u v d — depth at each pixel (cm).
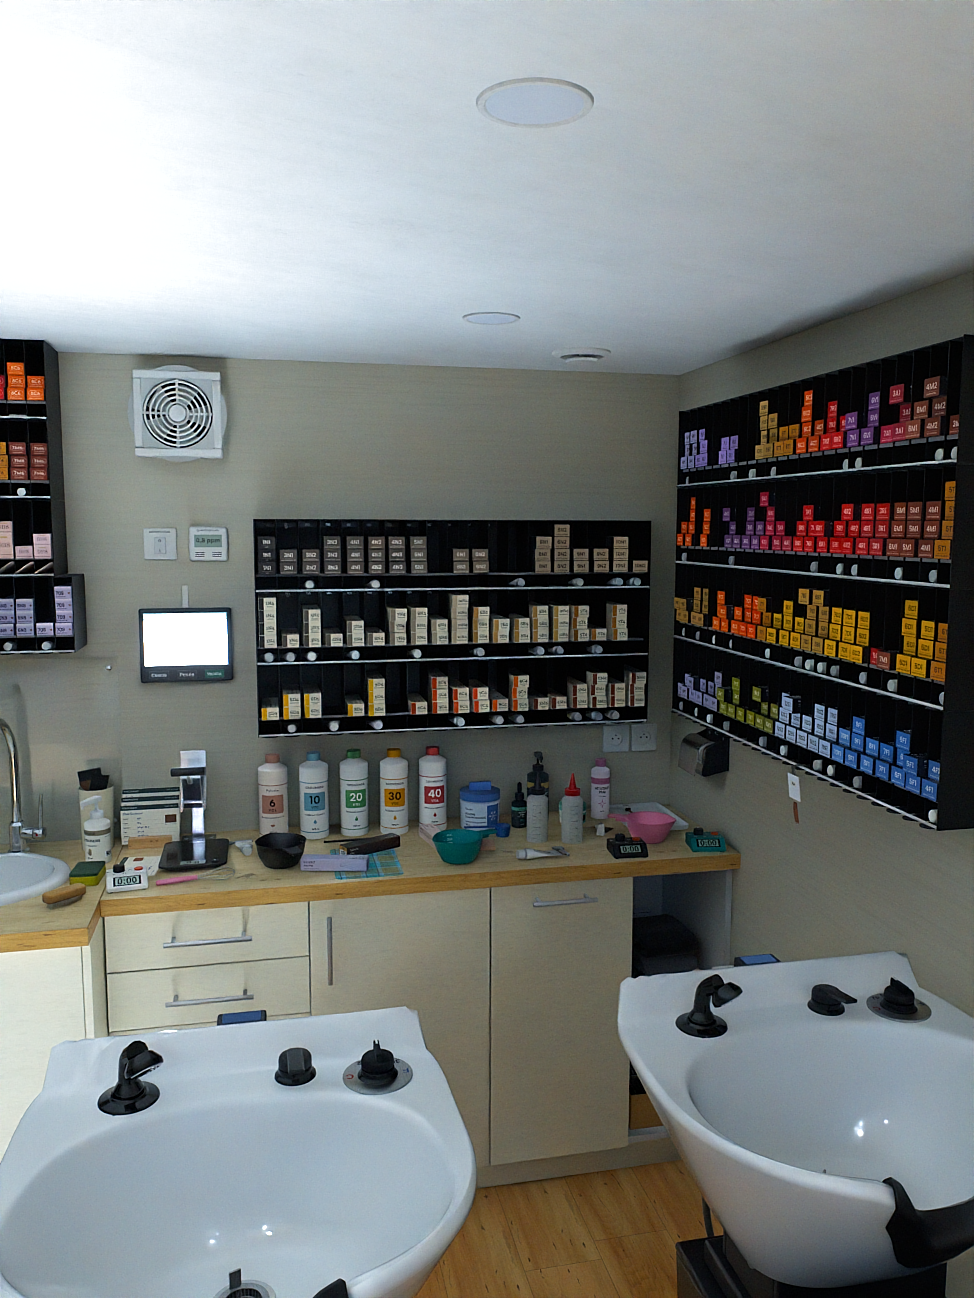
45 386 249.3
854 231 155.1
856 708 186.9
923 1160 156.2
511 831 289.9
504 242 161.7
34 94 106.5
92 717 278.2
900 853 202.7
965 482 156.1
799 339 236.0
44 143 120.2
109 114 111.6
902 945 202.8
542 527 291.3
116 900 236.7
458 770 302.6
